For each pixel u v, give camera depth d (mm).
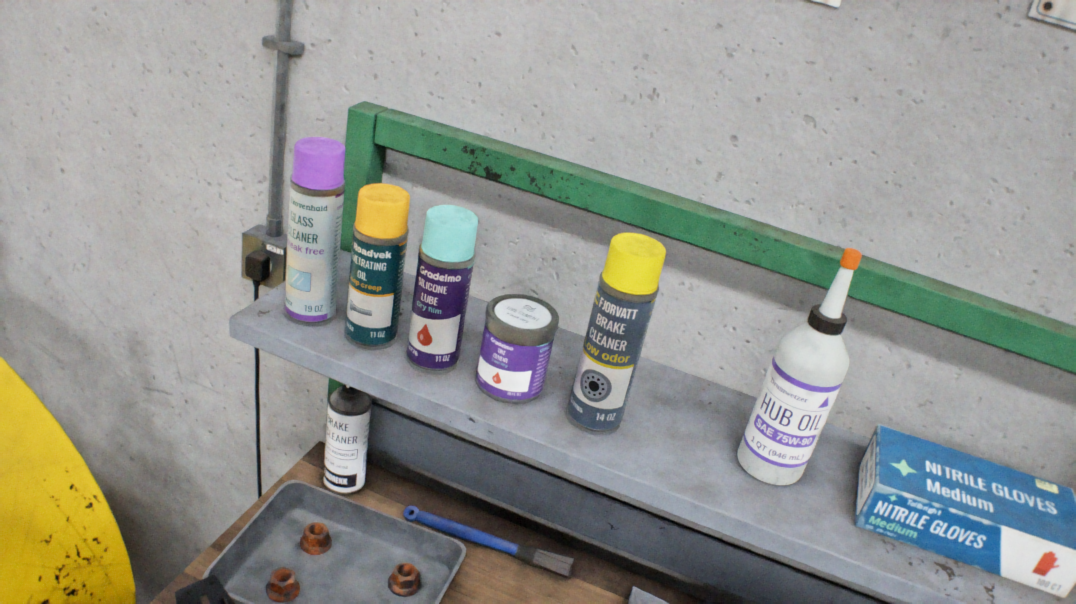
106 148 1480
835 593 1288
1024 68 920
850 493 1016
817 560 932
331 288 1111
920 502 924
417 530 1306
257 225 1410
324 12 1211
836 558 922
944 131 981
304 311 1109
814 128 1036
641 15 1055
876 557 927
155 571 2001
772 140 1061
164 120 1403
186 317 1582
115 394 1764
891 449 994
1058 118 928
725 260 1151
